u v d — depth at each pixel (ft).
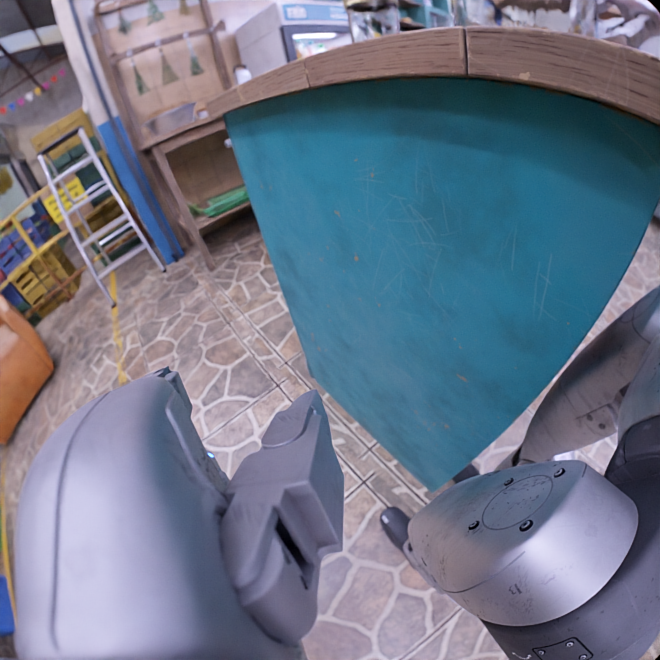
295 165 1.000
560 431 0.832
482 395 0.903
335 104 0.644
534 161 0.365
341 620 1.490
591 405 0.640
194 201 5.892
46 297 5.780
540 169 0.365
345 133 0.700
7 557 1.590
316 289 1.591
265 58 3.781
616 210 0.278
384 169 0.688
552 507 0.235
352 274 1.180
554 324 0.523
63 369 4.204
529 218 0.447
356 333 1.503
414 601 1.501
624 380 0.492
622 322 0.520
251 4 3.408
